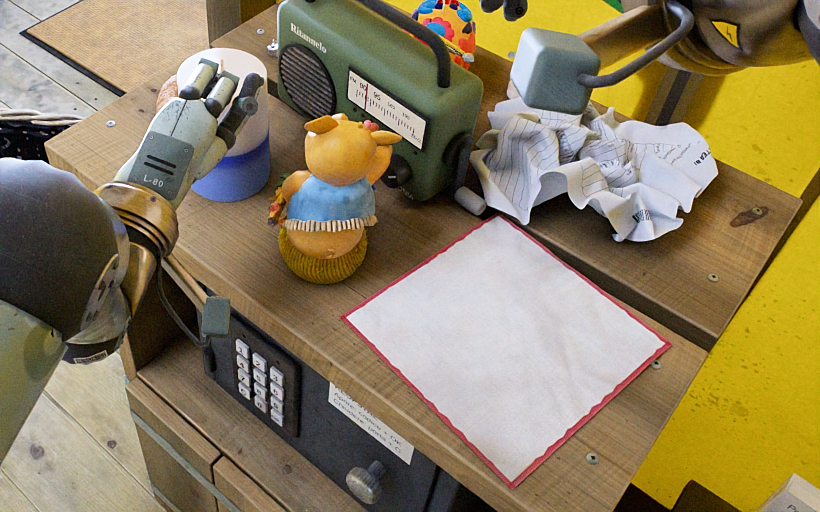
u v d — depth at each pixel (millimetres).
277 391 851
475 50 873
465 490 773
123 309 471
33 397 276
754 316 923
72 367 1478
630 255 676
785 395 952
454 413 570
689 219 706
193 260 670
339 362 598
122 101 802
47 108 1983
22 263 265
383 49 674
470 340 612
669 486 1188
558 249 685
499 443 554
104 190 517
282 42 741
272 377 840
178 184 542
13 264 263
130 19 2235
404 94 644
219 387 1007
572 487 535
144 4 2288
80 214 281
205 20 2238
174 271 543
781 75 754
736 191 731
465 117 657
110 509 1298
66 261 272
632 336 618
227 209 703
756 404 990
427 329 619
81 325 288
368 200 607
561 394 582
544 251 676
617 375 594
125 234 364
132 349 988
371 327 619
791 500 672
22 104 1991
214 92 565
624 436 561
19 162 290
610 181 714
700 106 828
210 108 553
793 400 948
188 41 2168
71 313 279
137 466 1349
